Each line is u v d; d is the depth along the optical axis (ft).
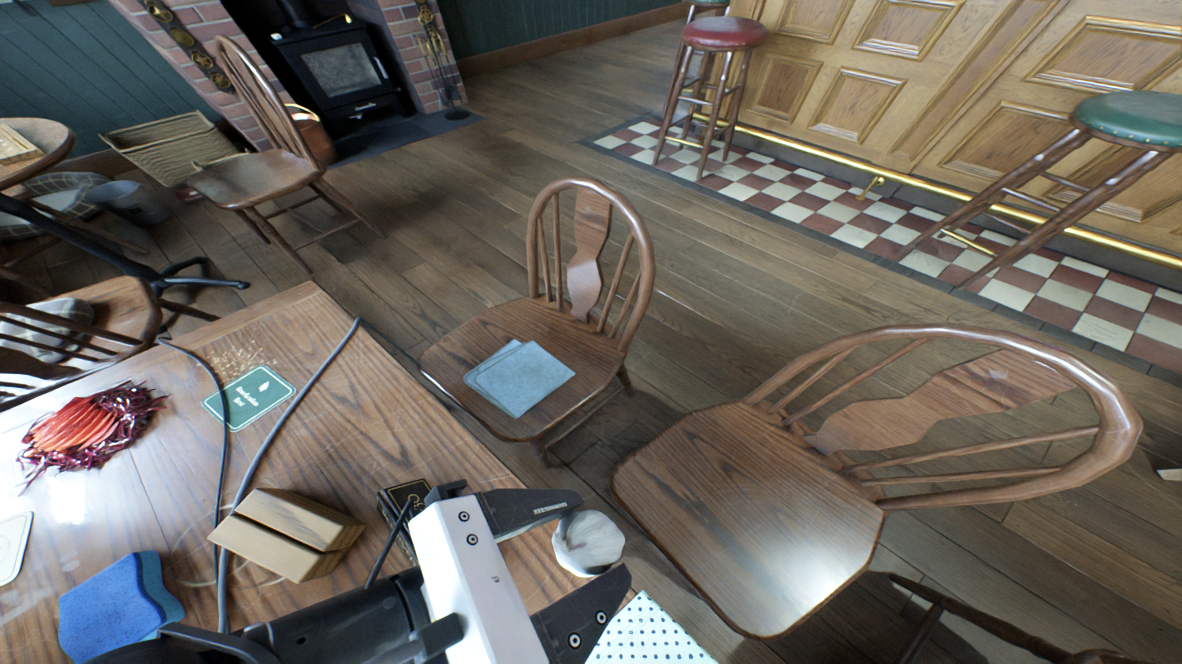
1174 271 4.869
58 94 6.340
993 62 4.588
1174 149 3.194
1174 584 3.044
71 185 6.631
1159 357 4.352
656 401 4.146
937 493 1.920
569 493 0.936
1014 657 2.795
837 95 5.975
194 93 7.307
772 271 5.360
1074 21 4.066
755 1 5.670
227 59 4.134
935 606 2.628
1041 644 2.033
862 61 5.454
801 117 6.516
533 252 2.840
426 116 8.770
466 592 0.523
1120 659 1.752
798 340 4.610
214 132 6.886
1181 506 3.392
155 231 6.256
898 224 5.949
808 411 2.310
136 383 1.839
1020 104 4.725
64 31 5.945
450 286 5.314
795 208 6.267
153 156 6.615
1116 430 1.252
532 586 1.297
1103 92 4.233
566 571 1.322
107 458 1.604
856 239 5.748
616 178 6.952
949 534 3.296
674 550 2.117
